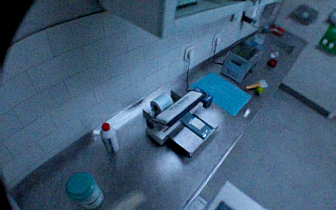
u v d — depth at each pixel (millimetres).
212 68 1573
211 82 1441
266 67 1793
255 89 1514
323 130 2793
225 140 1112
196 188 888
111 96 881
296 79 2997
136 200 794
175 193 852
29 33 435
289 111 2895
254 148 2271
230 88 1441
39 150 682
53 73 571
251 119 1277
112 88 856
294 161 2275
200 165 971
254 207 480
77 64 631
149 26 494
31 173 693
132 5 484
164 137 957
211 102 1221
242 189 1895
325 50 2491
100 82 774
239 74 1463
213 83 1436
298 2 2344
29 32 433
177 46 1092
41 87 559
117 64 796
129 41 774
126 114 1059
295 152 2374
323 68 2646
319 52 2556
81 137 857
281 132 2553
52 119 665
